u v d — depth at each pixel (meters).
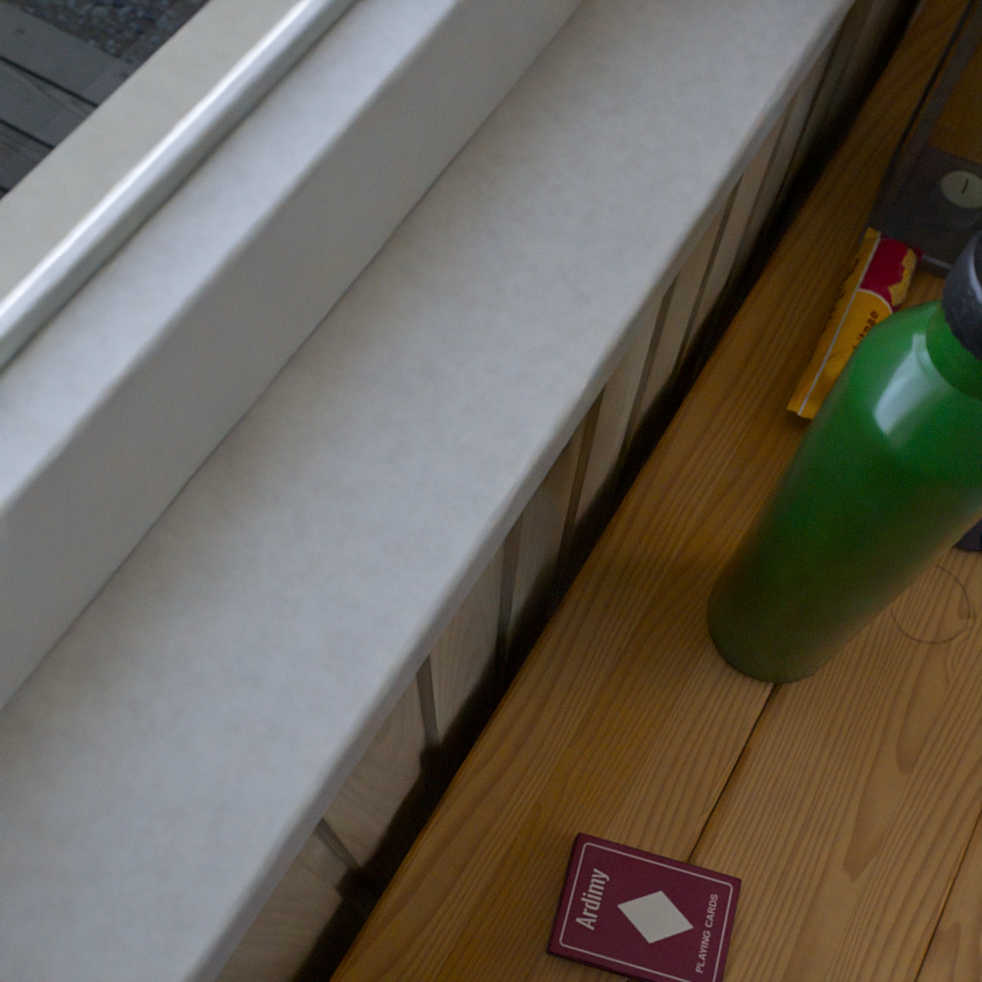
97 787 0.248
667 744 0.505
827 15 0.371
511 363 0.303
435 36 0.280
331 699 0.261
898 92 0.688
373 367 0.299
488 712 0.635
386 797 0.455
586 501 0.559
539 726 0.504
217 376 0.265
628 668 0.519
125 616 0.265
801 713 0.516
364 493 0.284
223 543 0.275
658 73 0.353
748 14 0.367
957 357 0.295
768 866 0.486
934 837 0.497
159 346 0.236
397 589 0.274
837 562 0.386
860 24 0.602
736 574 0.469
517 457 0.291
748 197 0.539
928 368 0.307
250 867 0.244
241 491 0.281
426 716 0.469
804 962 0.470
